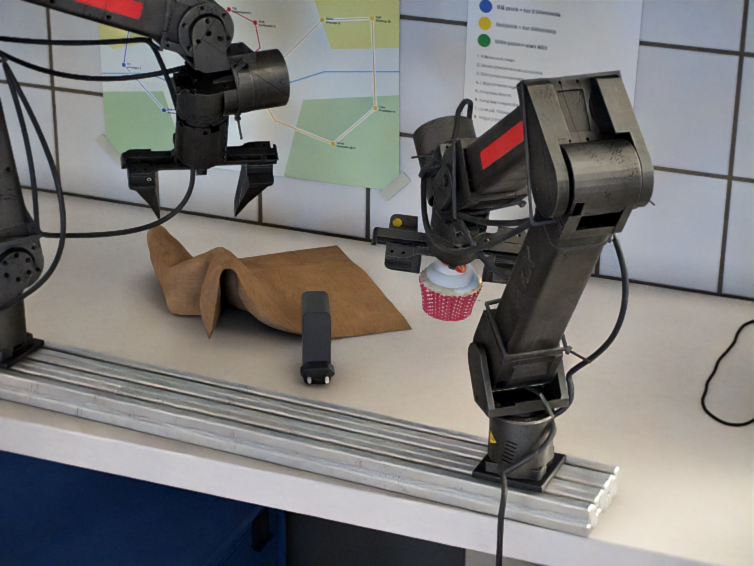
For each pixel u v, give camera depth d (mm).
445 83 2169
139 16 1801
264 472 1734
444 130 1743
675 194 2113
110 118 2364
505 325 1598
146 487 2354
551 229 1471
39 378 1848
